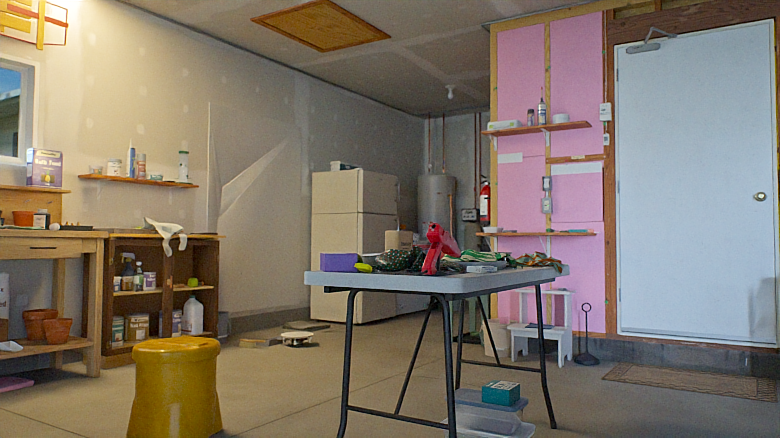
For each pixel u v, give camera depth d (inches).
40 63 147.45
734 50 145.97
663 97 154.45
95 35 160.14
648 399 120.38
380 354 167.08
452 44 201.41
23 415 106.83
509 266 90.21
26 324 137.17
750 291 142.02
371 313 226.38
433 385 131.12
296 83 231.90
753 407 114.88
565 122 160.93
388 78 243.59
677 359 150.07
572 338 164.76
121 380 134.09
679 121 152.12
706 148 148.46
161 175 171.13
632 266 156.91
